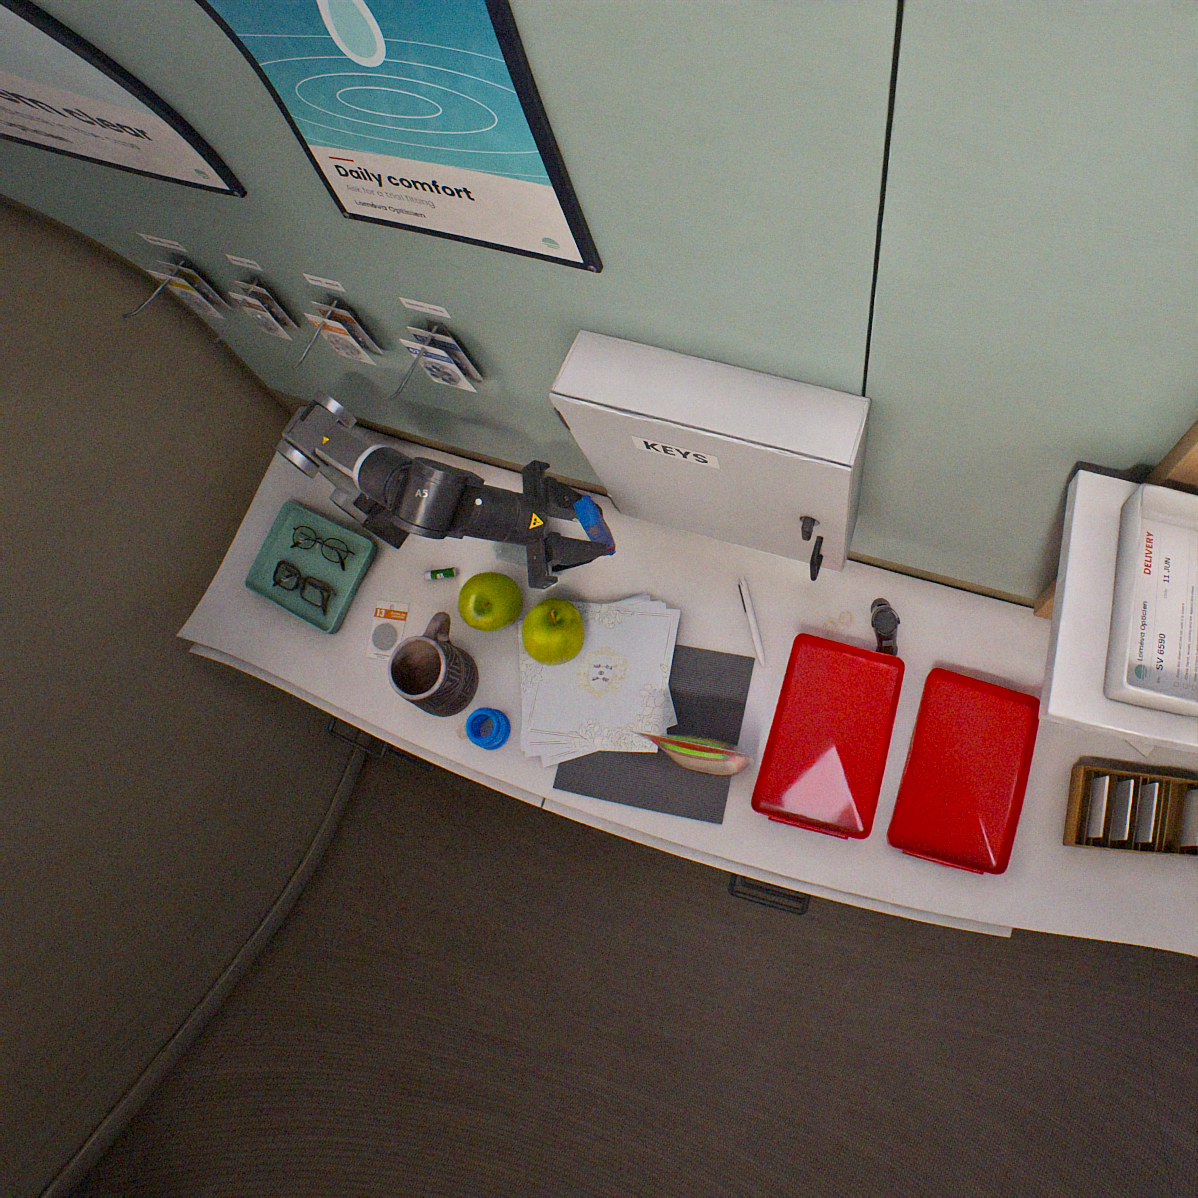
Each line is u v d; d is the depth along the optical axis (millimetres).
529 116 525
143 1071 1584
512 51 477
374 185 642
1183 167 434
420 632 1183
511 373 925
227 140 650
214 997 1618
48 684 1128
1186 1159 1542
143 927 1421
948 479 861
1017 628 1207
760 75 458
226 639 1152
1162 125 414
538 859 1784
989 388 681
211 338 1206
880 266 578
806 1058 1576
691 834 1058
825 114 470
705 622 1203
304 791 1650
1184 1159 1542
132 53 580
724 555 1255
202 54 555
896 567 1240
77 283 1004
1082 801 1081
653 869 1790
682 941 1705
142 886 1379
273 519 1261
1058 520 877
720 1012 1621
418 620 1192
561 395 767
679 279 662
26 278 971
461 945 1665
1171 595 649
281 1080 1593
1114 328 569
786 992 1650
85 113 660
